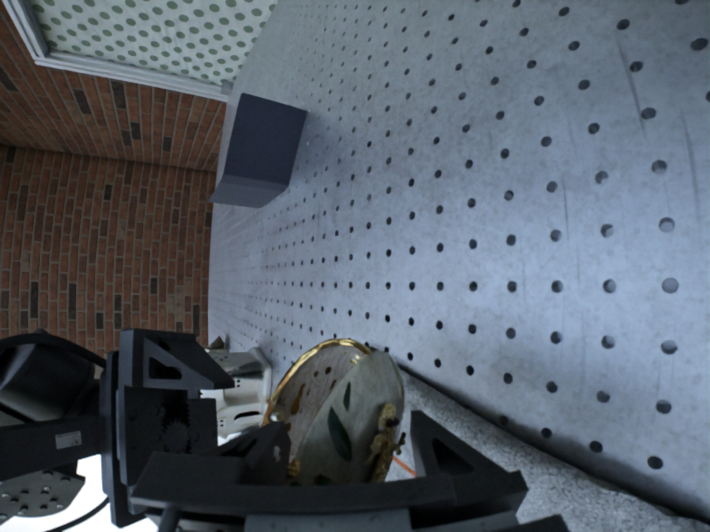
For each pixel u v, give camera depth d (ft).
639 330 0.326
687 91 0.270
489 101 0.540
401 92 0.757
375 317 0.806
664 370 0.294
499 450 0.435
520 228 0.492
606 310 0.367
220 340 2.210
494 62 0.524
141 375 0.456
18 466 0.344
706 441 0.241
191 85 2.871
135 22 1.955
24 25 1.586
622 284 0.350
